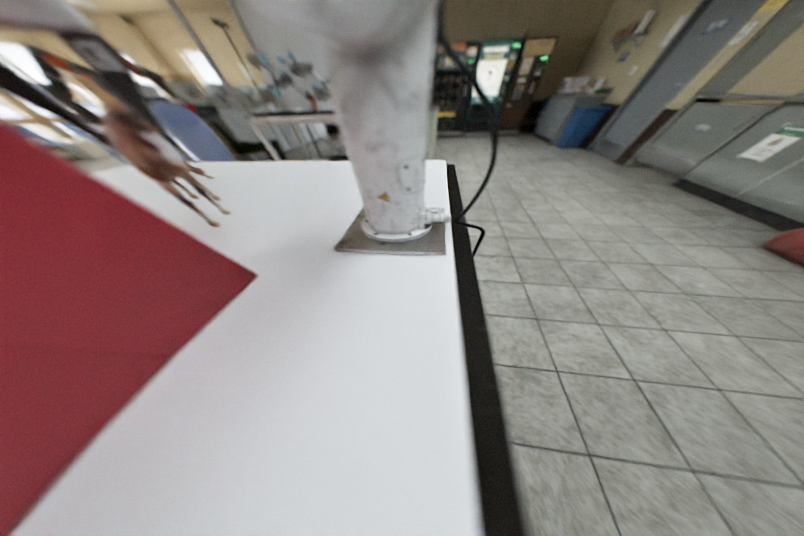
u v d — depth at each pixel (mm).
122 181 581
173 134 2120
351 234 306
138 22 4214
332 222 355
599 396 755
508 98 4268
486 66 3826
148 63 4582
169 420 141
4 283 99
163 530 105
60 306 115
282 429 136
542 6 3496
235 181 549
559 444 657
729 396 743
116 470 123
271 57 1981
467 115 4575
